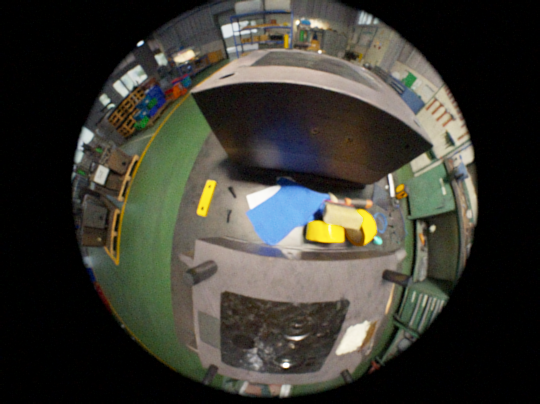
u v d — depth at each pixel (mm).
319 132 190
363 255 214
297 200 363
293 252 255
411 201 948
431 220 783
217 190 403
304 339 130
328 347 110
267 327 143
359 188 388
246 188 403
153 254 916
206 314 146
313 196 352
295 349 116
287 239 350
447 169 376
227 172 424
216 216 374
